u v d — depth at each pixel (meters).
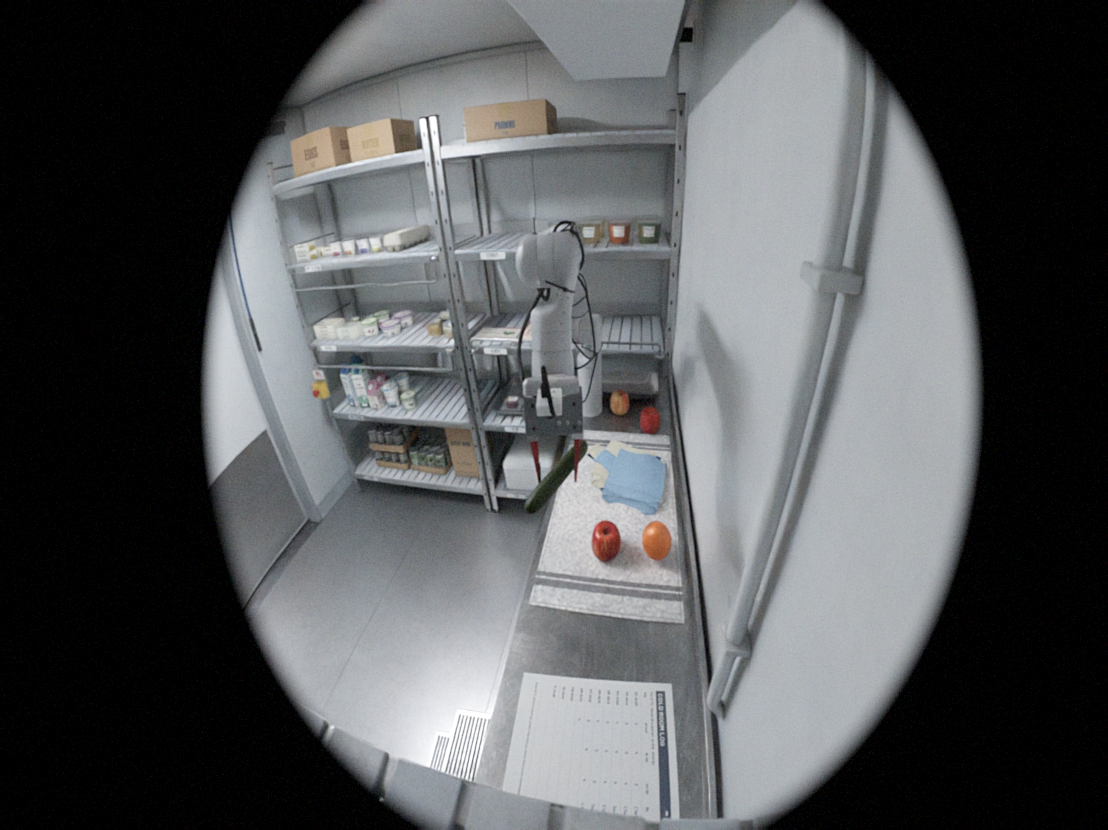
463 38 1.366
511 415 1.934
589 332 1.214
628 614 0.745
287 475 1.929
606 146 1.635
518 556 1.910
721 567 0.611
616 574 0.823
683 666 0.657
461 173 1.803
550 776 0.519
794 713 0.292
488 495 2.115
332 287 1.658
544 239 0.535
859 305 0.239
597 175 1.727
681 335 1.305
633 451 1.150
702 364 0.871
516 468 2.009
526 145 1.316
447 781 0.174
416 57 1.494
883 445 0.208
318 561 1.850
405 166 1.783
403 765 0.177
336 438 2.237
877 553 0.206
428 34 1.254
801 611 0.305
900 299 0.193
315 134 1.460
